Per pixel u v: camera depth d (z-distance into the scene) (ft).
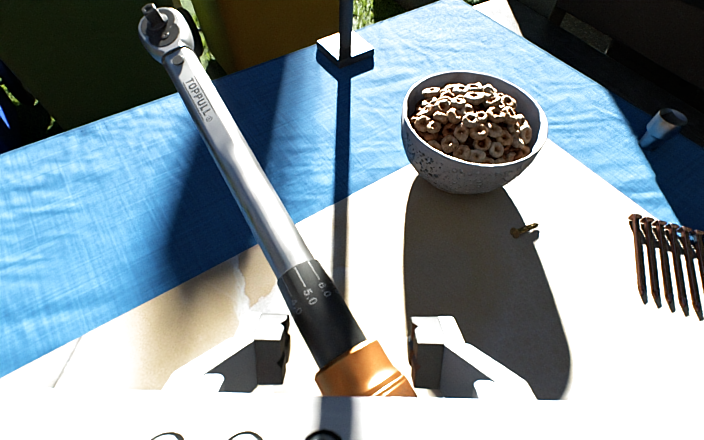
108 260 1.162
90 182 1.330
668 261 1.181
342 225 1.251
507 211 1.300
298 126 1.514
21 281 1.117
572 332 1.069
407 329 1.062
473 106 1.194
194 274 1.143
